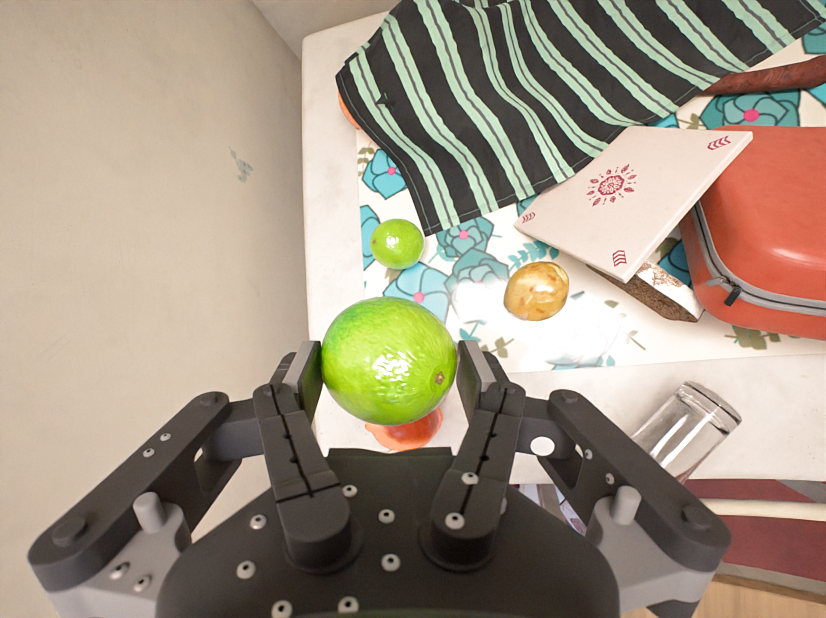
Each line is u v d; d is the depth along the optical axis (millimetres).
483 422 93
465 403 143
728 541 63
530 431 112
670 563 66
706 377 344
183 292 363
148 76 325
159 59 338
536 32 390
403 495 78
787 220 213
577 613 53
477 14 338
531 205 387
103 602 62
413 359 132
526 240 395
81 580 61
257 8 507
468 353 143
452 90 369
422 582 59
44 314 235
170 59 351
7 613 206
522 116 347
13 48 228
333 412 447
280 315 535
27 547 215
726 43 344
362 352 134
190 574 58
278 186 551
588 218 320
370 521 71
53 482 231
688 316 293
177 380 346
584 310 377
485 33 346
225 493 389
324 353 148
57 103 249
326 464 78
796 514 332
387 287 434
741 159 256
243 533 67
